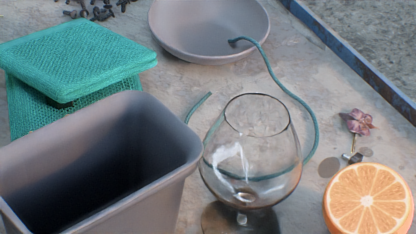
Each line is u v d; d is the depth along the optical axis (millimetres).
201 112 1153
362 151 1118
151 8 1233
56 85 1035
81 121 935
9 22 1264
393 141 1136
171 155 948
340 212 965
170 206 946
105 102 950
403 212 954
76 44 1133
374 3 2742
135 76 1135
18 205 927
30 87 1107
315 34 1281
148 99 960
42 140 911
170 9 1265
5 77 1178
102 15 1290
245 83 1200
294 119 1154
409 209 955
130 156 1006
